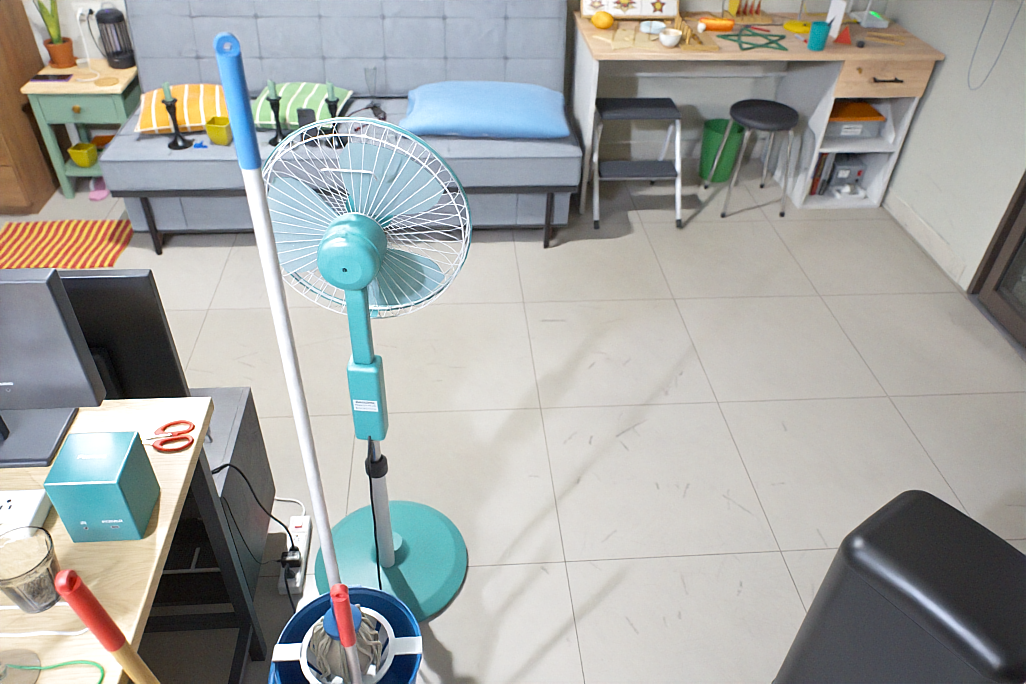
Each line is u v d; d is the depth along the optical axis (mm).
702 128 3970
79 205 3492
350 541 2054
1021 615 1267
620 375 2677
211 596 1807
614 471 2329
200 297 2966
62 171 3446
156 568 1100
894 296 3105
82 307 1401
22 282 1071
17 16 3298
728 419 2520
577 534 2143
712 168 3711
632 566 2066
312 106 3073
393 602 1673
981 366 2771
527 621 1930
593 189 3421
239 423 1745
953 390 2664
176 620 1720
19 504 1135
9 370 1164
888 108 3563
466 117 3027
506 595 1986
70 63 3405
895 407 2588
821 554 2113
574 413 2522
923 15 3376
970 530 1397
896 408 2584
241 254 3212
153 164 2923
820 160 3624
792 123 3328
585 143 3361
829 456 2403
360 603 1707
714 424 2500
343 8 3259
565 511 2205
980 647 1240
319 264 1359
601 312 2963
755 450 2414
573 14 3517
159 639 1865
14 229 3299
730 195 3513
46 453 1244
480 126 3034
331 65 3359
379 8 3274
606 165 3441
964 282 3156
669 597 1995
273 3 3229
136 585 1074
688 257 3292
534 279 3128
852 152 3845
